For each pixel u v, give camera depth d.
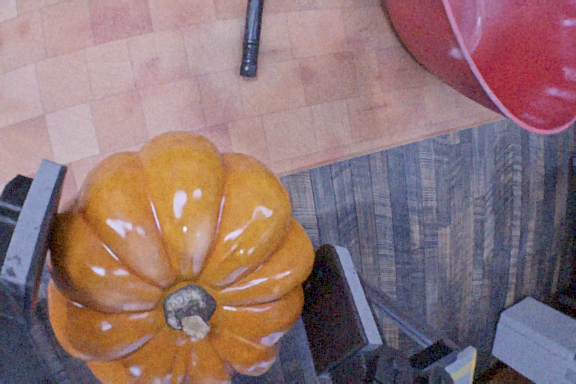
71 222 0.087
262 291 0.098
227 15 0.319
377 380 0.086
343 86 0.373
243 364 0.101
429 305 1.788
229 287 0.098
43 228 0.068
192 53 0.315
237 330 0.100
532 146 1.878
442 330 1.876
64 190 0.297
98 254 0.083
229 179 0.100
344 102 0.377
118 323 0.085
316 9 0.347
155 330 0.092
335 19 0.356
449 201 1.690
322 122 0.372
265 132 0.354
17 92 0.265
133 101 0.305
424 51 0.301
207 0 0.309
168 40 0.305
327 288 0.115
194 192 0.087
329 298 0.113
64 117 0.286
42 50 0.266
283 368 1.540
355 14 0.362
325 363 0.105
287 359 1.537
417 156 1.568
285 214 0.102
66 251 0.082
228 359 0.100
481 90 0.264
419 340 0.758
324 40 0.356
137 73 0.302
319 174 1.415
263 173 0.103
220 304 0.099
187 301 0.092
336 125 0.379
